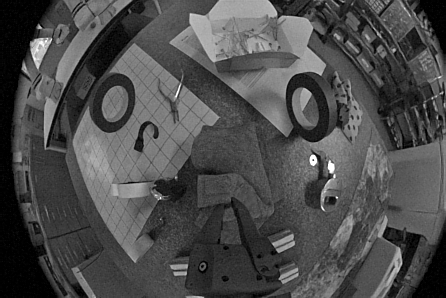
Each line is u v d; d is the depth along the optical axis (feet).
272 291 0.183
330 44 4.869
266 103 0.943
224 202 0.421
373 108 4.494
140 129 0.812
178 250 0.750
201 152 0.643
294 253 0.784
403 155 2.283
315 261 0.771
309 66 1.033
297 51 0.854
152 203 0.789
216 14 0.866
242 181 0.625
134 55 0.968
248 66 0.934
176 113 0.874
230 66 0.819
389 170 0.939
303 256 0.780
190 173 0.843
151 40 1.005
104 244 0.669
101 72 3.201
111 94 0.894
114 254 0.668
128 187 0.552
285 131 0.919
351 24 2.986
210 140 0.689
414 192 1.183
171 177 0.828
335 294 0.678
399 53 2.091
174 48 0.990
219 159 0.636
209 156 0.639
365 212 0.847
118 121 0.752
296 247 0.793
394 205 1.869
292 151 0.901
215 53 0.990
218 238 0.298
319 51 4.661
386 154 0.968
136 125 0.866
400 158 2.410
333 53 4.760
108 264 1.364
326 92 0.532
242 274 0.193
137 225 0.750
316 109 0.966
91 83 3.061
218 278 0.182
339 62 4.695
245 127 0.765
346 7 3.207
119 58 0.964
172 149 0.856
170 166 0.838
